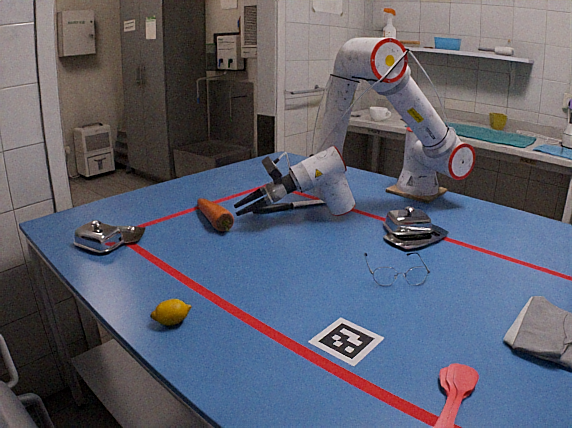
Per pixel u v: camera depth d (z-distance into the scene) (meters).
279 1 1.958
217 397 0.596
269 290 0.883
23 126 1.219
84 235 1.020
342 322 0.777
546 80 2.062
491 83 2.288
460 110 2.451
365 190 1.485
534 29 2.020
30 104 1.220
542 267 0.944
